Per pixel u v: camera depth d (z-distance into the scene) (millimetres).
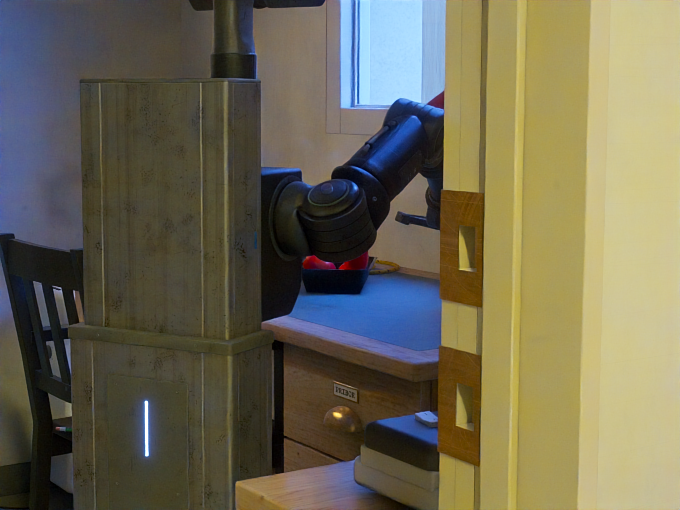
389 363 1946
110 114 1677
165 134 1639
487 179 770
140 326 1689
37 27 3637
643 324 753
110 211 1693
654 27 734
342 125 3186
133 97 1657
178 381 1651
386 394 2001
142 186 1665
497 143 760
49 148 3691
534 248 749
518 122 746
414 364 1897
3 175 3625
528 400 762
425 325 2211
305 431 2210
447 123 810
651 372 760
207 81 1601
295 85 3358
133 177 1670
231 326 1631
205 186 1619
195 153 1621
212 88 1599
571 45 714
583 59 707
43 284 2522
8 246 2630
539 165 741
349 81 3198
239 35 1783
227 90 1593
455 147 804
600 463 744
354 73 3196
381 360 1963
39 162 3679
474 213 792
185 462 1656
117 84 1667
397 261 3028
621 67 722
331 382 2131
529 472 765
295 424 2236
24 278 2591
